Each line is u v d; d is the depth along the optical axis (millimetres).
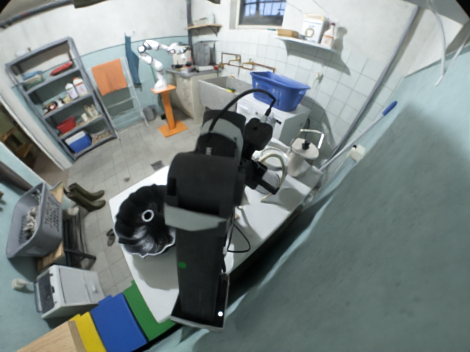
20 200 521
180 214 114
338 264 157
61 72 900
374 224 146
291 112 1151
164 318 298
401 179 140
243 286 574
